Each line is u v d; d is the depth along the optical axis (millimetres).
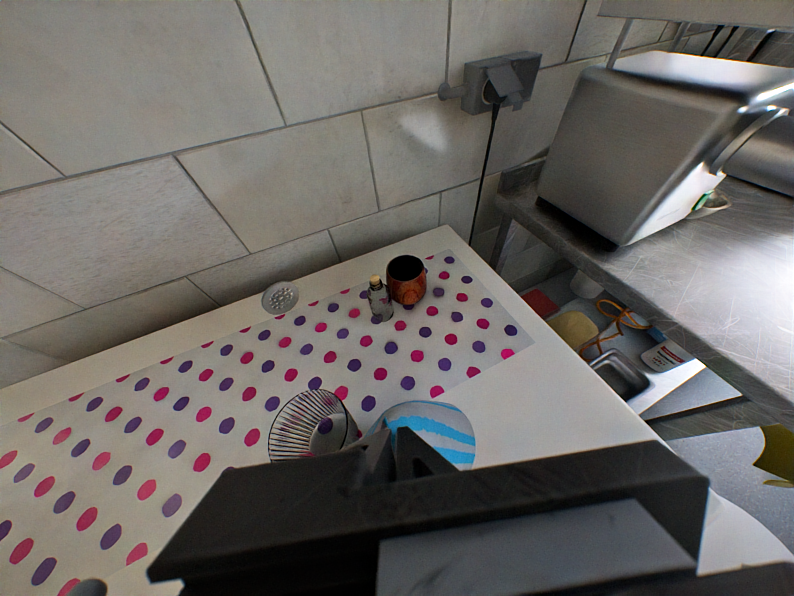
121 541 282
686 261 493
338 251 607
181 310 533
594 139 456
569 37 484
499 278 485
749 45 580
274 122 378
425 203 620
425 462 76
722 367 385
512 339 403
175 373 405
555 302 1198
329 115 403
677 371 966
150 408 372
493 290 468
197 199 405
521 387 357
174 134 340
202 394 380
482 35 417
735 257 492
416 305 456
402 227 643
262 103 357
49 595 259
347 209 537
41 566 273
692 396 1105
